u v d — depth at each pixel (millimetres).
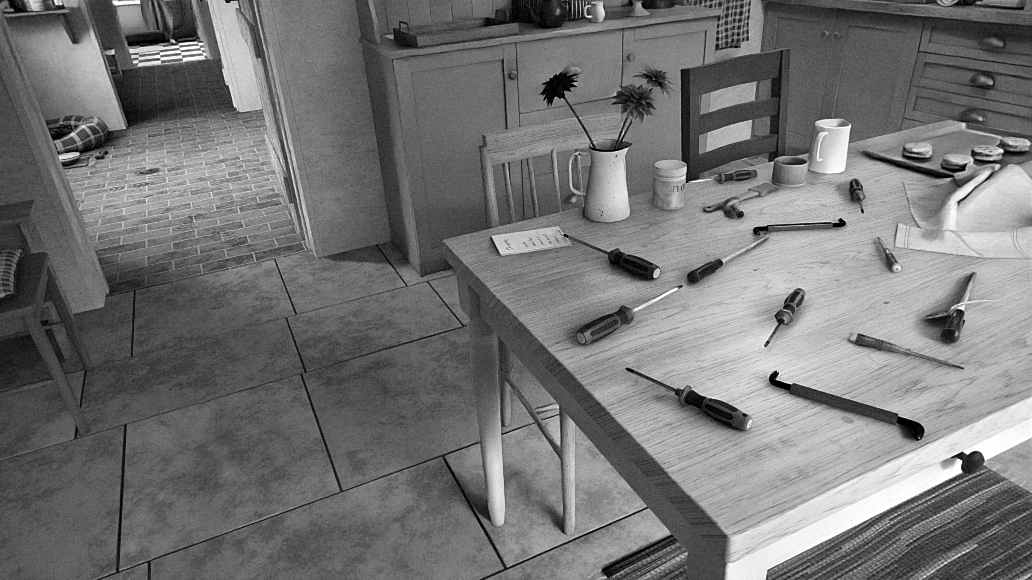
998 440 952
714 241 1295
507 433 2004
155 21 9461
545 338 1028
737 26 3523
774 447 797
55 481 1931
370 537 1690
